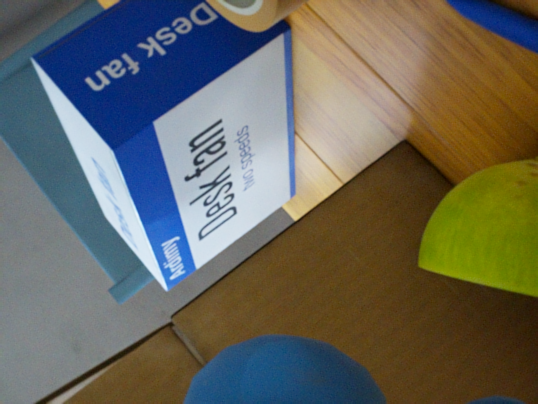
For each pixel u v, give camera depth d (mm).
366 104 440
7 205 1437
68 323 1359
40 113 1095
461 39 336
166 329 388
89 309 1368
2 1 1504
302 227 407
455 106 370
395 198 412
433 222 314
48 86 466
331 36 425
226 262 1400
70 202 1070
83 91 444
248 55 450
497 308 387
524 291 280
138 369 378
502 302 388
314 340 103
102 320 1361
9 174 1460
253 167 547
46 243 1411
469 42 333
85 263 1398
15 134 1085
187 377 377
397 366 377
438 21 341
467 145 382
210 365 100
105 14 465
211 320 388
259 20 357
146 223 506
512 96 331
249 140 517
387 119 431
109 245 1048
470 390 371
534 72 311
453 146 393
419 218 407
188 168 492
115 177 470
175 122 448
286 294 393
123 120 435
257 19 358
